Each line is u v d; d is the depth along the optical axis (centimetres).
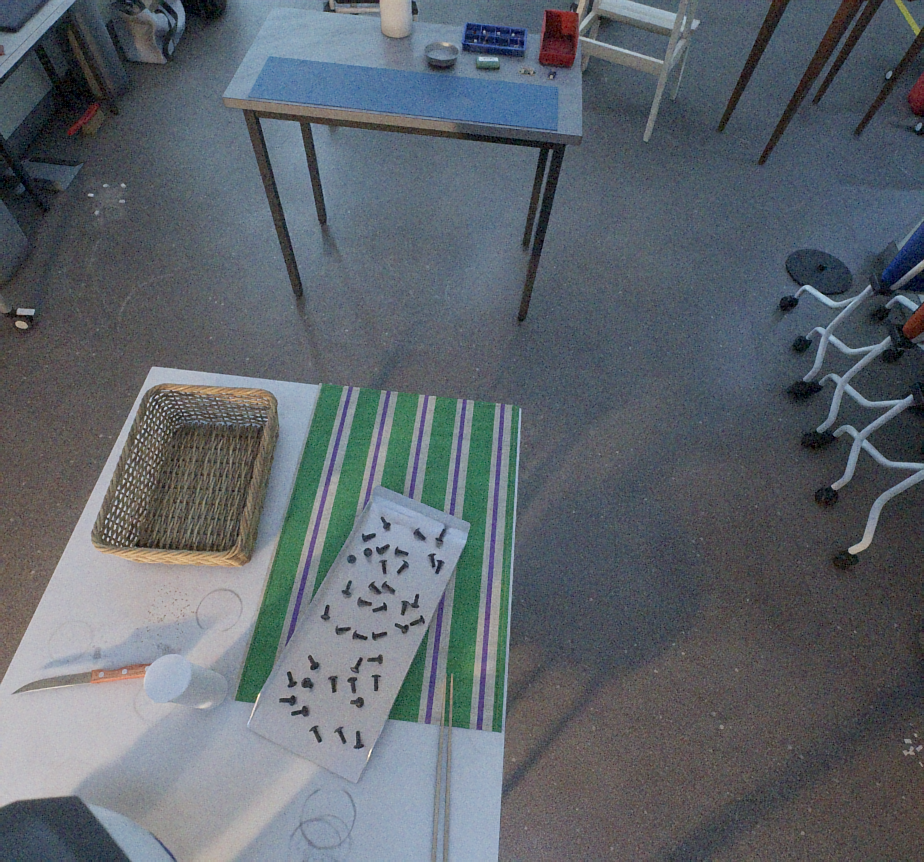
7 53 196.1
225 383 96.3
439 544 83.3
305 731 70.2
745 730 141.9
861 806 134.8
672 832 130.3
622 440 183.6
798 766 138.4
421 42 161.5
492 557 82.8
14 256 205.5
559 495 172.5
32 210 224.7
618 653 149.8
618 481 175.9
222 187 237.4
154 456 88.7
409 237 227.5
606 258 226.9
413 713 71.9
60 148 245.3
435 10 325.3
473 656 75.7
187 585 78.8
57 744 68.5
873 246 238.7
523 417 186.3
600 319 210.0
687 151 267.0
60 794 65.9
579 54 162.4
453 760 69.7
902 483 146.5
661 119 279.7
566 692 144.3
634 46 315.4
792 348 207.4
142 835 16.5
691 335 208.2
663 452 182.1
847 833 131.9
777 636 154.1
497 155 258.1
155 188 235.0
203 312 202.4
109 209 227.2
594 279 220.5
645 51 313.2
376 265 218.6
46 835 14.2
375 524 84.4
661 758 137.8
